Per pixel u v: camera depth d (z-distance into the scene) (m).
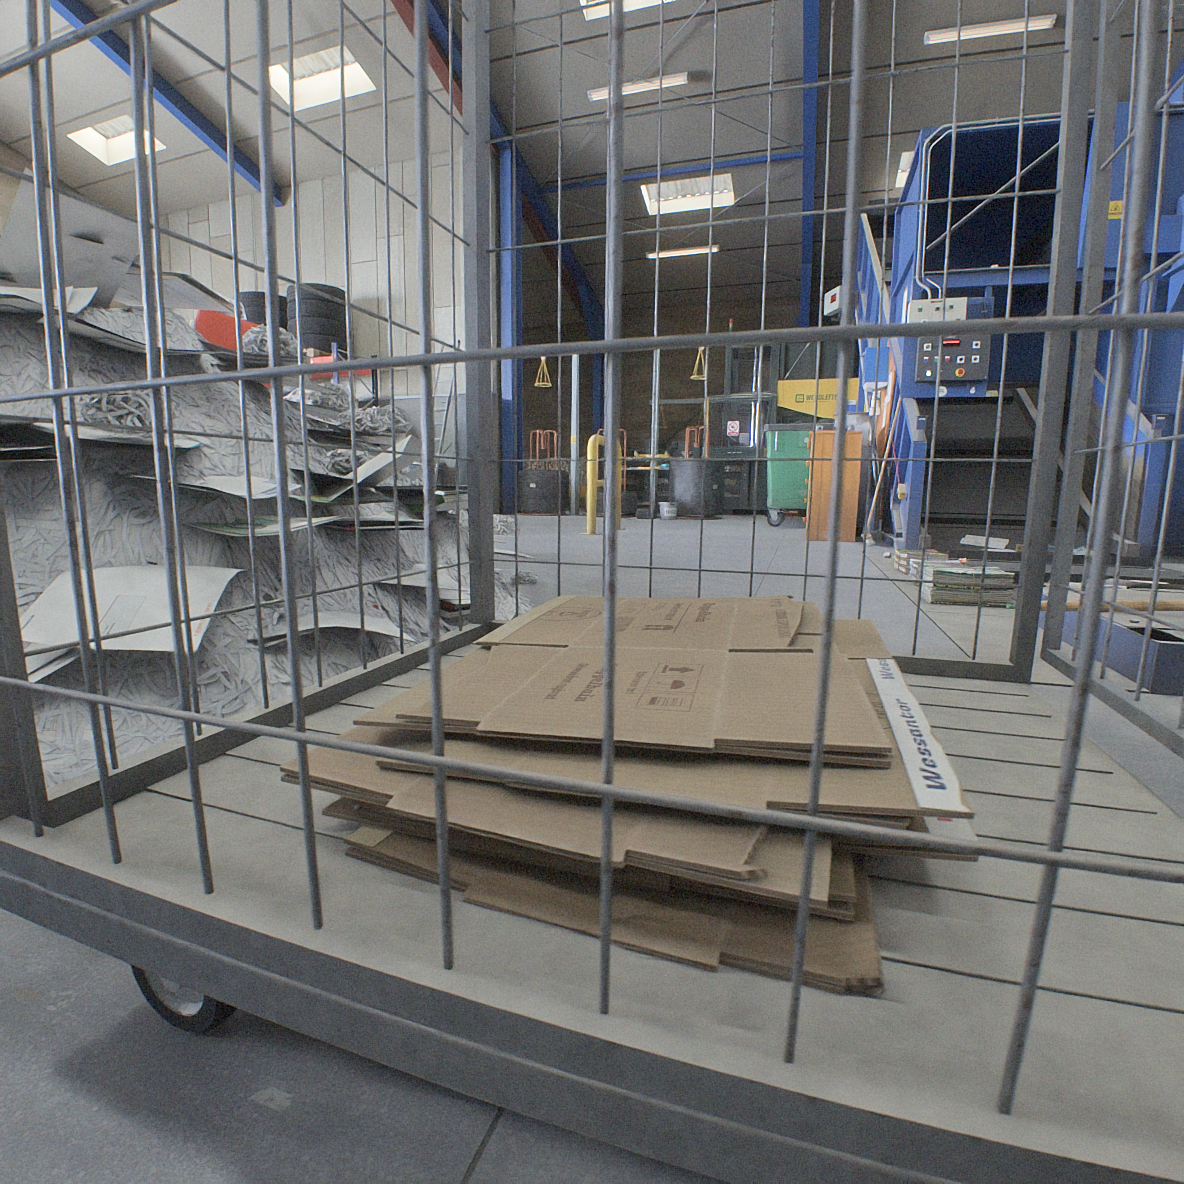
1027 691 0.756
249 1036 0.446
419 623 1.422
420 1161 0.362
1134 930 0.329
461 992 0.262
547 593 2.496
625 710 0.411
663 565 3.505
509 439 10.884
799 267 12.980
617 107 0.196
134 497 0.973
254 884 0.365
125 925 0.333
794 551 4.469
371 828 0.412
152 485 0.996
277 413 0.257
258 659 0.981
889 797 0.312
